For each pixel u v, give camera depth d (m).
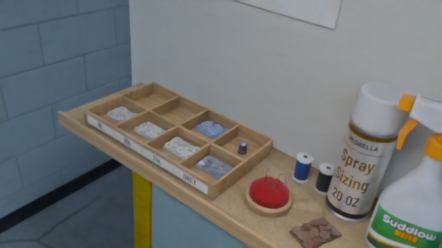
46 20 1.806
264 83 0.703
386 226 0.525
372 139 0.525
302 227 0.571
